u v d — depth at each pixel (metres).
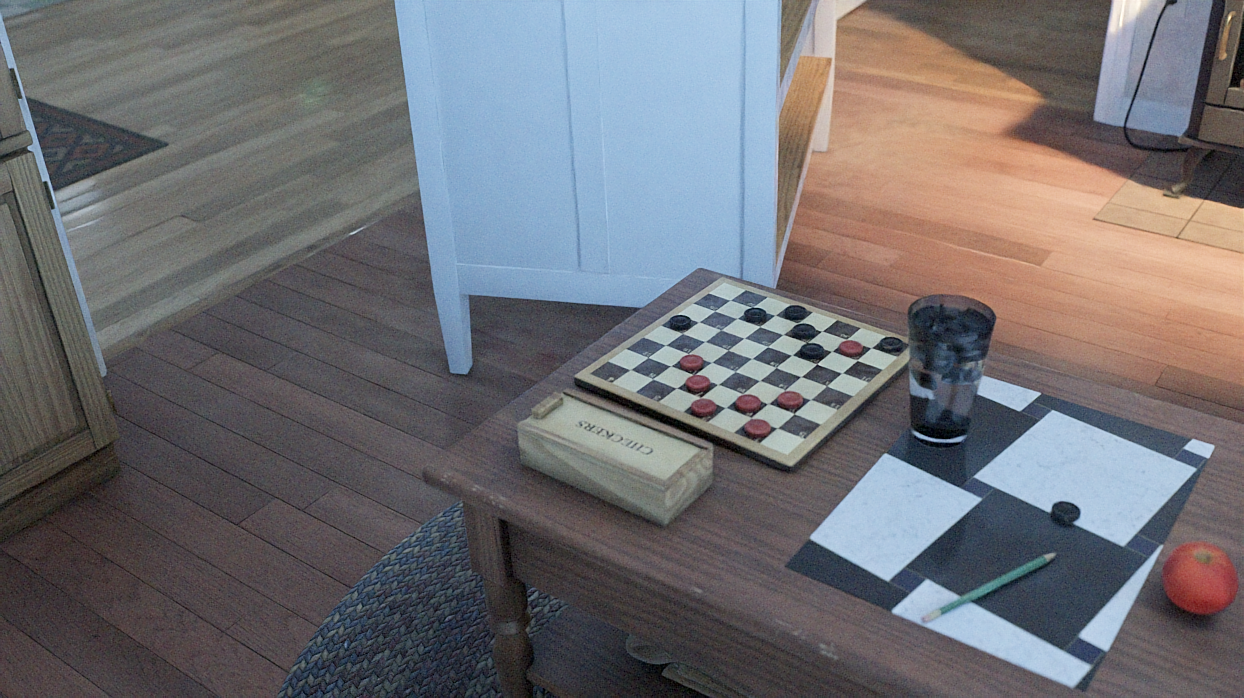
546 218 2.107
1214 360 2.264
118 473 2.100
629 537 1.210
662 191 2.032
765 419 1.352
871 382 1.406
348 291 2.632
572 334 2.439
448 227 2.154
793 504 1.243
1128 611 1.093
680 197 2.030
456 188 2.117
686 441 1.260
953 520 1.209
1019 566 1.149
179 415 2.247
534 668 1.475
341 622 1.762
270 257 2.787
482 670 1.672
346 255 2.780
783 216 2.267
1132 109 3.221
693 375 1.421
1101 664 1.041
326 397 2.279
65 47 4.270
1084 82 3.551
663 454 1.246
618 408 1.312
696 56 1.900
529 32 1.942
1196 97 2.735
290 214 2.984
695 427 1.348
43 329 1.875
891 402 1.391
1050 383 1.411
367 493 2.025
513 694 1.492
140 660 1.717
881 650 1.066
